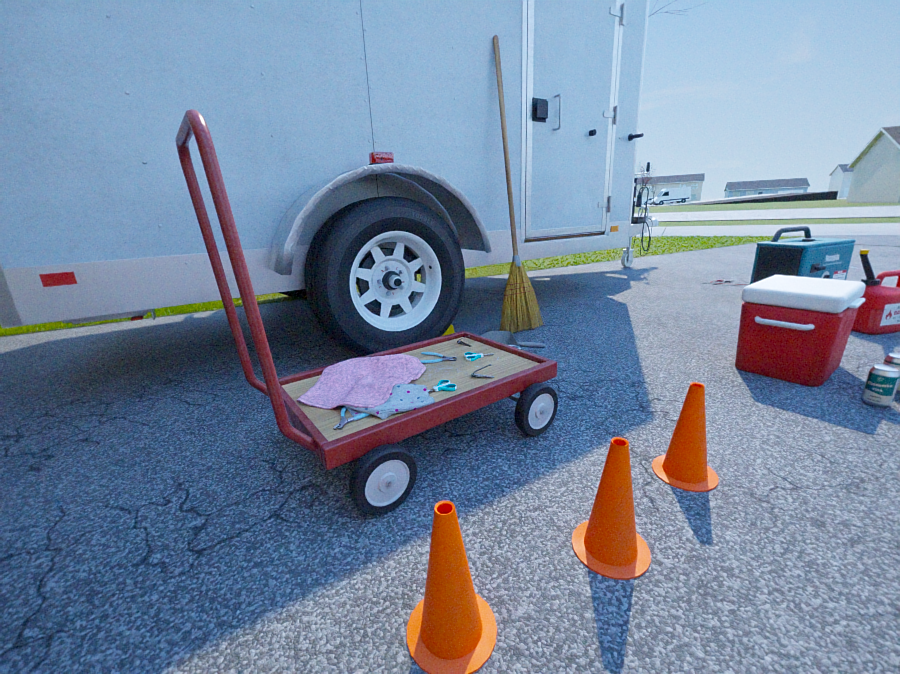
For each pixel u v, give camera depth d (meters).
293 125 1.507
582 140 2.314
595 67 2.242
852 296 1.307
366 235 1.536
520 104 2.034
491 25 1.850
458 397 0.979
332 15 1.495
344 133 1.611
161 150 1.317
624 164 2.565
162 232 1.367
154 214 1.345
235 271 0.677
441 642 0.573
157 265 1.377
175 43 1.276
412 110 1.740
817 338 1.314
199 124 0.609
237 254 0.670
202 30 1.304
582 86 2.222
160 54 1.263
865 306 1.837
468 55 1.823
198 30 1.299
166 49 1.268
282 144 1.502
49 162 1.185
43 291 1.238
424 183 1.776
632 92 2.455
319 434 0.838
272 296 3.307
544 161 2.197
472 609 0.584
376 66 1.619
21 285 1.209
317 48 1.493
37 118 1.152
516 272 2.031
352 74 1.578
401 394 1.005
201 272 1.451
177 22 1.267
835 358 1.401
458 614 0.567
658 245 5.997
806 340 1.338
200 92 1.337
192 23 1.287
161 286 1.397
